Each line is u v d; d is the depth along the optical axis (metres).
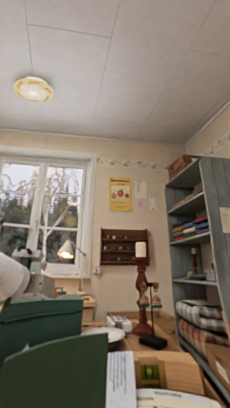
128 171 2.999
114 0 1.588
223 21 1.716
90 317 1.680
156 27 1.761
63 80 2.246
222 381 1.708
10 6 1.618
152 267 2.461
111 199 2.774
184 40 1.859
